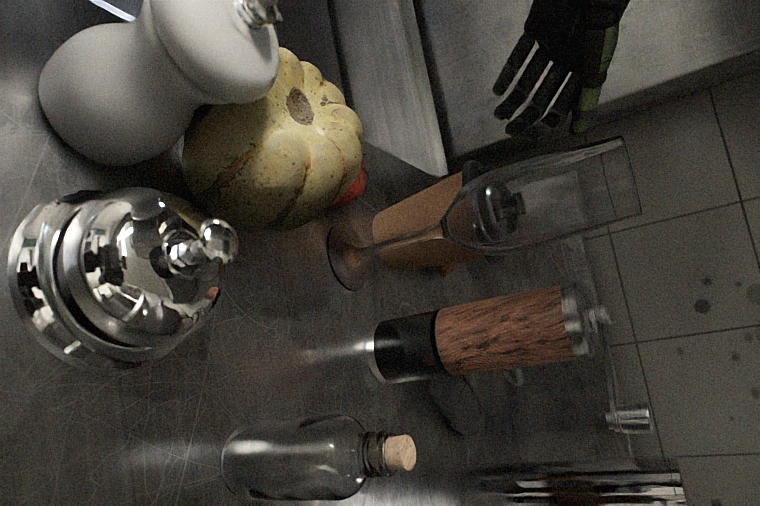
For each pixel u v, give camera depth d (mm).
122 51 180
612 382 268
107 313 172
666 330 612
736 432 574
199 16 158
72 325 180
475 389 583
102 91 184
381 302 424
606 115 615
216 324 258
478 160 701
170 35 158
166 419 220
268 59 184
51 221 185
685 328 601
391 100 704
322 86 252
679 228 606
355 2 737
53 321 178
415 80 644
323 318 344
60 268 184
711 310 588
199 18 158
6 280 176
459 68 665
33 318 176
